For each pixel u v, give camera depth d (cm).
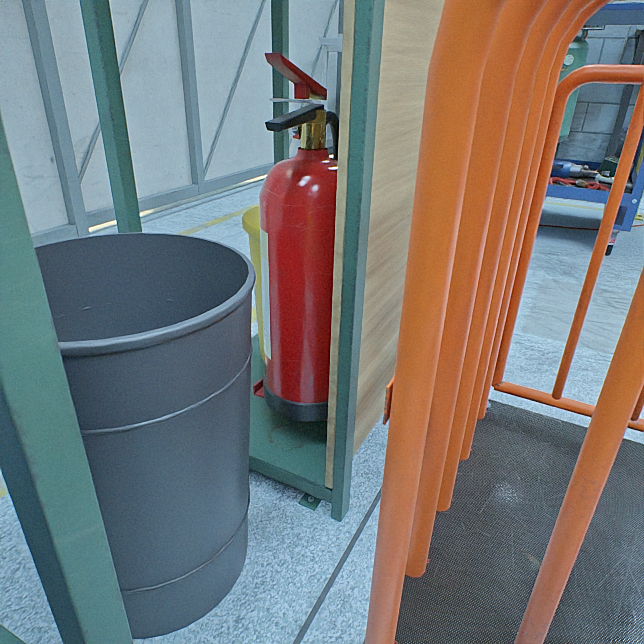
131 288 65.4
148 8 195.7
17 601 63.6
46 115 163.2
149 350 40.9
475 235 45.4
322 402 77.6
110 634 32.3
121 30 187.5
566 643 60.1
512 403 103.6
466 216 44.8
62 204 176.1
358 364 65.3
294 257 66.7
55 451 25.0
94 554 29.2
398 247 74.6
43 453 24.4
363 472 85.1
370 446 90.9
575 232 212.3
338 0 319.2
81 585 28.9
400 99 61.2
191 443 48.2
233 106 253.7
